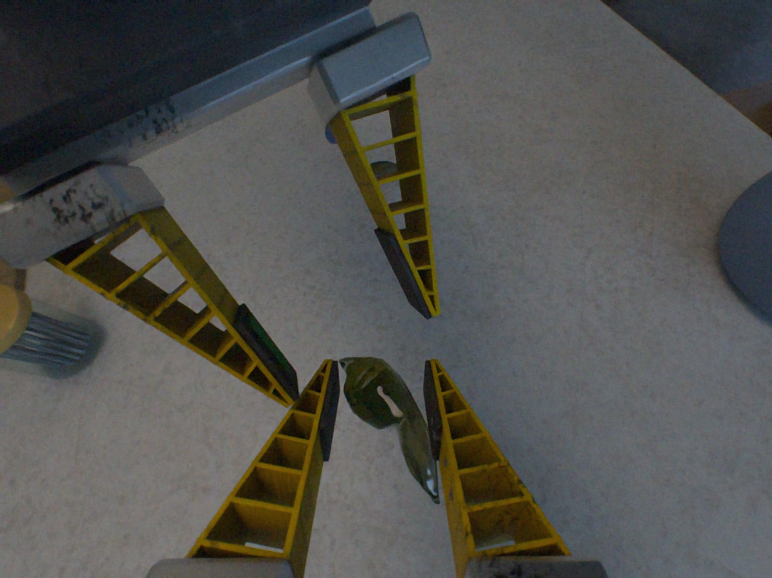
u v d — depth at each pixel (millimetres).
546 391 334
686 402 325
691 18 1759
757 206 325
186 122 75
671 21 1755
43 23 52
